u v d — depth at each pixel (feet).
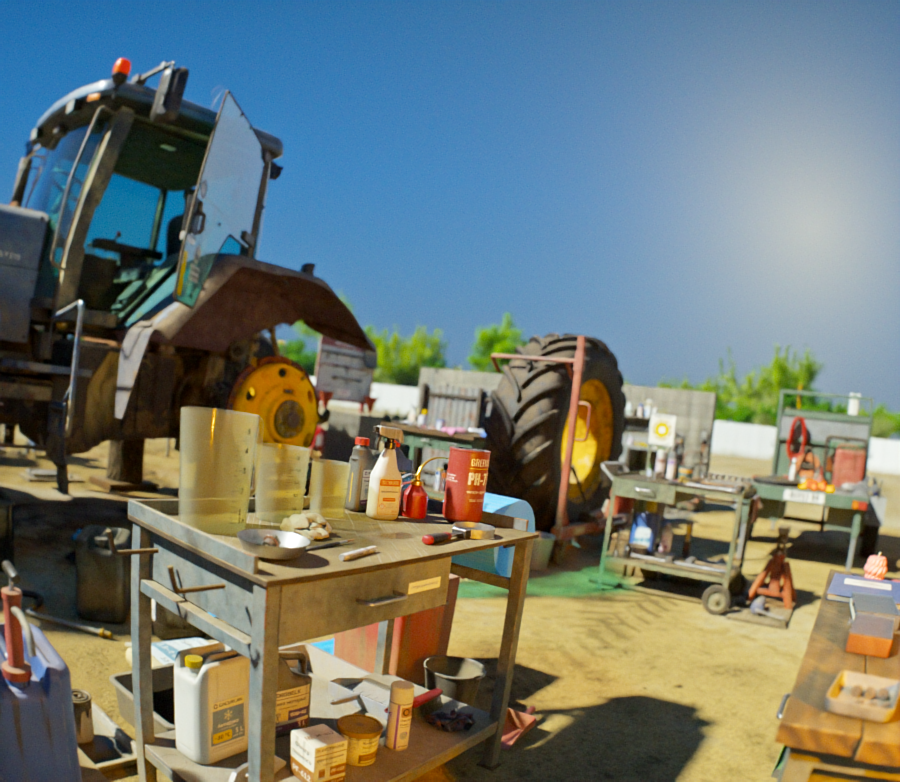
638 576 15.985
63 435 10.884
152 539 4.684
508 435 17.453
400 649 7.721
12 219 11.621
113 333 14.580
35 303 12.175
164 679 6.521
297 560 4.254
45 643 3.804
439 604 5.151
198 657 4.718
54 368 11.000
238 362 17.741
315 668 8.218
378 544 5.104
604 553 14.588
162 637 8.256
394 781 4.916
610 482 15.523
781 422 24.671
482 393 26.920
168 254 17.199
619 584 14.766
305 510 6.122
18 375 11.736
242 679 4.863
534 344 18.951
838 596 4.490
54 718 3.396
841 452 20.176
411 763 5.200
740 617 12.422
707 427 31.468
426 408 28.704
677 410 32.462
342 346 35.415
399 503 6.448
